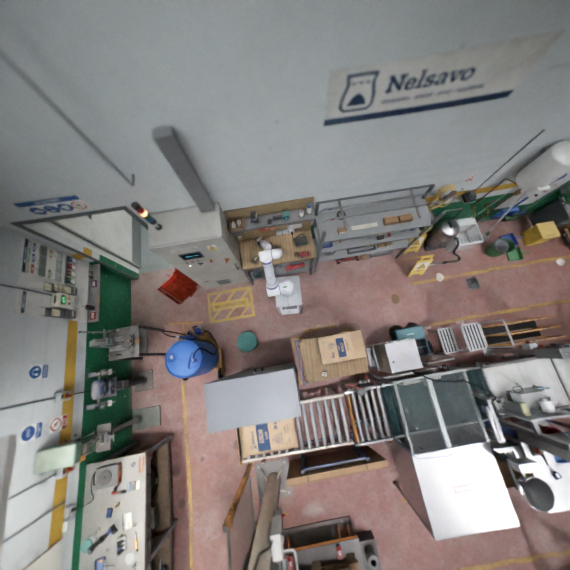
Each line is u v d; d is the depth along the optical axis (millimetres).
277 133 2161
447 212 4273
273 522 2725
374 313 4517
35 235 2943
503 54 1859
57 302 3040
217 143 2152
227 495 3829
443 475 2877
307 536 3669
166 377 4282
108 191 2465
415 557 3616
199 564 3628
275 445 3333
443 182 3351
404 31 1599
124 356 3625
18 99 1609
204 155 2251
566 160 2827
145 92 1672
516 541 3657
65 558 2798
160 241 2809
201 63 1568
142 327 3826
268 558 2362
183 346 3526
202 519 3758
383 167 2842
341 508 3767
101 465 3171
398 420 3434
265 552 2387
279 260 3845
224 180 2607
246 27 1440
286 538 3685
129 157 2132
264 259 3030
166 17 1350
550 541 3656
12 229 2779
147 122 1867
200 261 3356
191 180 2379
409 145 2572
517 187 3849
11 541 2358
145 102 1731
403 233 3869
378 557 3483
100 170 2210
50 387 2885
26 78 1406
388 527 3703
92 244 3690
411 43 1670
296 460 3828
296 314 4532
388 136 2407
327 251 3808
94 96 1649
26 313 2752
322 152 2465
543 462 3164
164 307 4596
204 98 1771
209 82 1678
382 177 3019
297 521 3734
